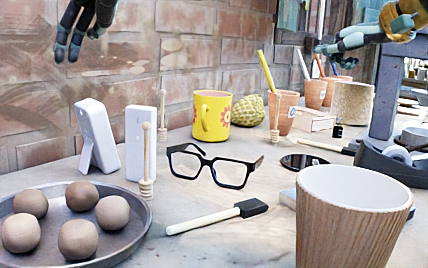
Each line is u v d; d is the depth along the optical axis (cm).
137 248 38.5
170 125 89.6
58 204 45.8
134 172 55.0
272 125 86.7
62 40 39.2
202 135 78.0
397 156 60.6
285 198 50.3
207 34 94.2
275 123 80.8
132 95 77.3
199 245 40.0
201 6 89.7
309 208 28.9
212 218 44.2
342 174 35.3
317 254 29.1
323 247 28.4
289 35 135.1
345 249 27.5
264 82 126.1
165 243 39.9
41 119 60.3
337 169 35.3
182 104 92.2
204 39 94.0
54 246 36.7
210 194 53.1
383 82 80.8
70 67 63.0
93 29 40.2
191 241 40.7
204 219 43.6
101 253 36.4
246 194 53.8
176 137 80.7
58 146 64.6
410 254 39.7
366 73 256.0
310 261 30.0
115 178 56.4
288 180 60.2
